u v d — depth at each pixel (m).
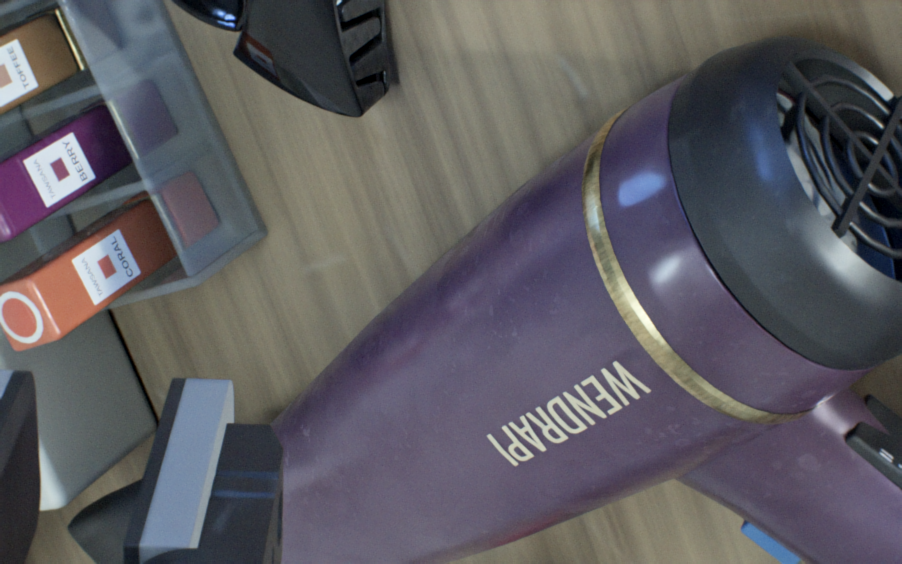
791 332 0.405
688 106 0.413
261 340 0.576
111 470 0.630
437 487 0.472
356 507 0.493
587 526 0.548
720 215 0.400
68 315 0.507
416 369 0.465
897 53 0.448
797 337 0.406
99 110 0.531
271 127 0.542
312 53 0.486
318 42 0.483
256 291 0.569
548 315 0.431
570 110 0.495
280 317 0.569
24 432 0.231
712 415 0.428
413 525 0.486
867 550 0.456
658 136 0.417
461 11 0.498
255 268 0.566
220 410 0.225
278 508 0.223
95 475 0.584
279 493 0.223
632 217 0.415
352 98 0.492
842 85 0.428
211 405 0.226
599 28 0.481
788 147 0.445
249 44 0.491
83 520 0.582
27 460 0.233
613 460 0.445
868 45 0.451
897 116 0.433
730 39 0.466
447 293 0.461
